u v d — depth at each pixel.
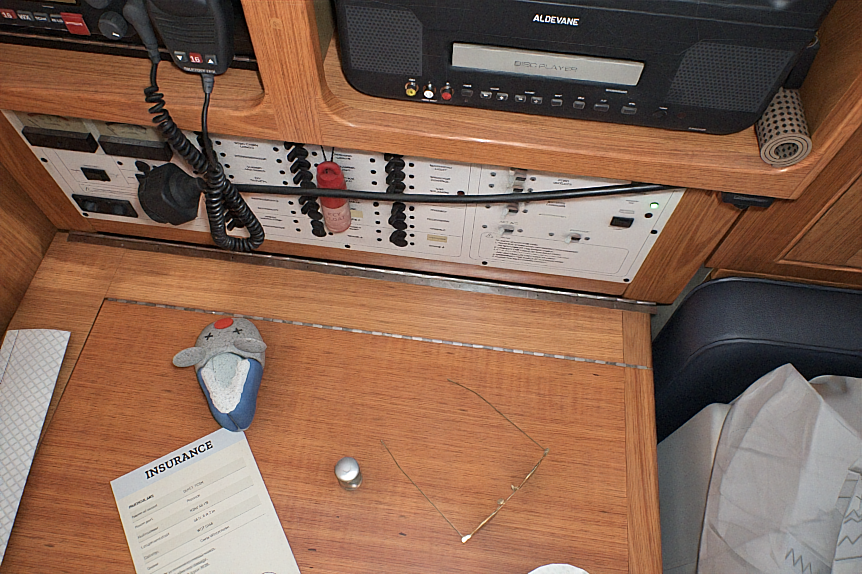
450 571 0.659
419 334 0.794
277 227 0.780
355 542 0.671
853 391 0.599
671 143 0.528
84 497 0.688
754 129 0.538
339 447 0.721
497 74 0.494
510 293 0.825
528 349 0.787
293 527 0.678
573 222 0.694
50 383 0.739
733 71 0.462
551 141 0.526
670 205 0.648
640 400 0.757
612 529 0.684
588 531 0.682
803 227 0.651
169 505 0.684
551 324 0.805
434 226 0.735
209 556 0.660
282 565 0.657
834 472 0.548
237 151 0.664
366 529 0.678
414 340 0.790
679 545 0.738
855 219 0.630
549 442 0.729
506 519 0.686
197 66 0.512
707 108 0.495
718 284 0.739
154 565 0.655
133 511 0.681
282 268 0.838
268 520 0.679
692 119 0.507
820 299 0.717
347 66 0.507
